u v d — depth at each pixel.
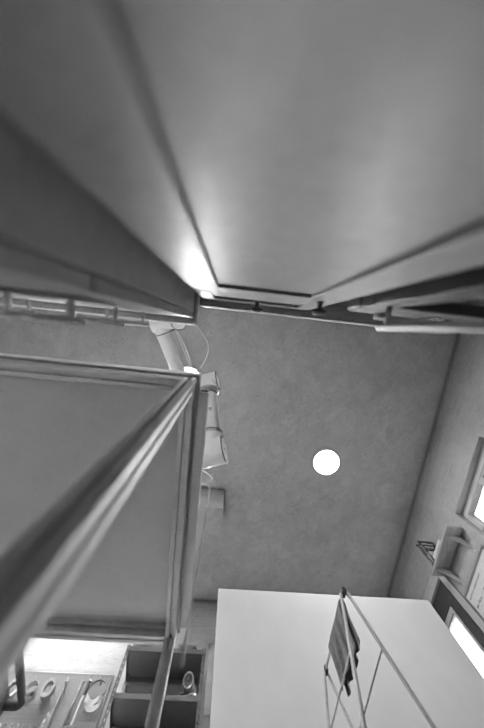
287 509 2.727
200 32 0.071
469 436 2.198
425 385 2.499
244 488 2.666
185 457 0.658
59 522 0.172
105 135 0.106
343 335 2.384
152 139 0.105
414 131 0.095
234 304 0.727
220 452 0.852
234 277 0.405
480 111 0.085
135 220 0.195
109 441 0.684
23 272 0.143
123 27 0.072
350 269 0.288
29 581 0.128
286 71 0.079
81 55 0.074
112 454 0.253
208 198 0.162
